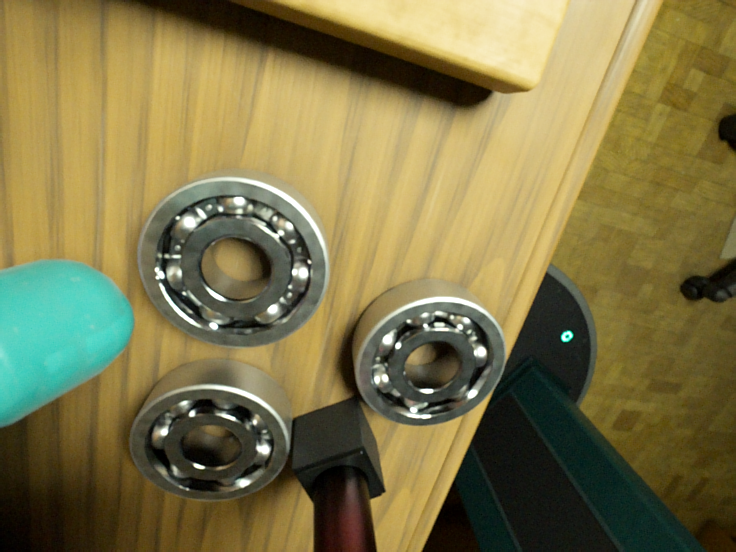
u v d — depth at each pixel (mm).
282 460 124
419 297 110
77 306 59
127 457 133
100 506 140
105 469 134
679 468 1266
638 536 429
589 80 106
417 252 118
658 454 1226
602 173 841
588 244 904
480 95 104
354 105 100
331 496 106
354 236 114
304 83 97
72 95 91
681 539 404
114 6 86
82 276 62
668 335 1043
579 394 740
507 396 684
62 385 58
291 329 106
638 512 442
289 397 132
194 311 108
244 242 110
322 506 105
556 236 123
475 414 147
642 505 443
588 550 456
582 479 507
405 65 98
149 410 110
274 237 96
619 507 458
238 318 110
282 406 123
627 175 851
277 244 97
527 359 685
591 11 99
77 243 104
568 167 115
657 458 1232
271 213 100
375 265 118
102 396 123
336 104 100
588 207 868
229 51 92
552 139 111
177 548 153
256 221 96
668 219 907
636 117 804
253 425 121
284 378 129
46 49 88
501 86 89
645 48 755
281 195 93
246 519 152
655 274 961
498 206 116
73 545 145
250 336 106
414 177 110
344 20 77
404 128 104
